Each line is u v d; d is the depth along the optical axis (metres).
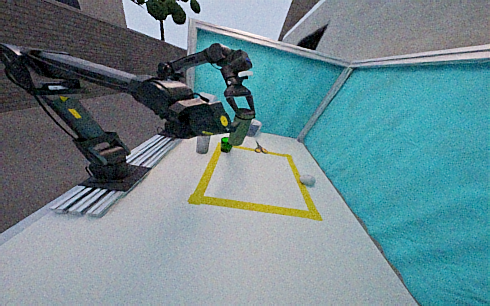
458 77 0.436
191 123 0.249
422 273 0.392
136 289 0.294
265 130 1.256
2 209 1.005
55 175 1.320
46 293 0.266
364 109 0.731
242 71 0.510
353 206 0.632
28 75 0.262
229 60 0.491
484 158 0.351
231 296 0.314
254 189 0.619
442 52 0.449
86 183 0.445
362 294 0.367
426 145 0.461
